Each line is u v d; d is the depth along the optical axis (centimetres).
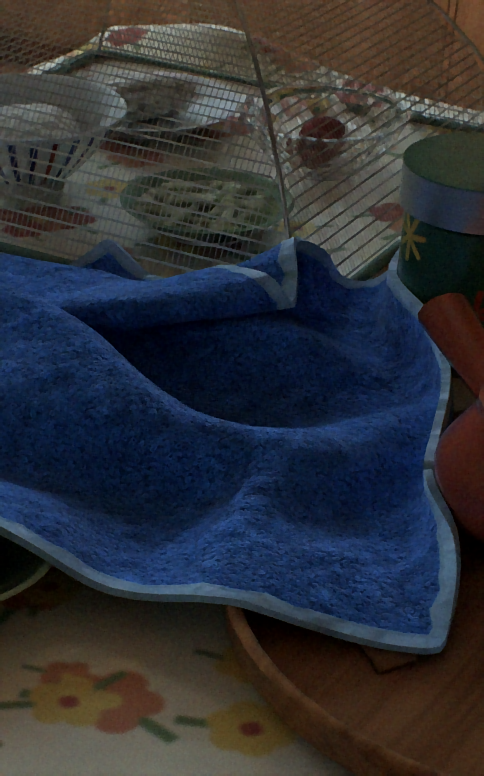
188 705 71.0
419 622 73.5
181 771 67.6
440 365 87.4
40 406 84.2
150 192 110.3
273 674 69.4
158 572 75.8
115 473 82.8
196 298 91.3
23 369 85.8
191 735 69.4
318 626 72.8
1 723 69.7
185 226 106.4
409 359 93.1
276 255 95.9
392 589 75.2
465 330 85.2
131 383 84.3
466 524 77.6
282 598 73.6
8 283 96.7
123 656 73.5
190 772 67.6
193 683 72.2
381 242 109.4
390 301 95.1
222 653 73.9
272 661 72.4
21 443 83.9
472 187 88.5
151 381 91.9
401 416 86.1
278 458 81.7
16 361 86.4
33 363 85.9
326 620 73.1
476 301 92.0
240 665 73.3
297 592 74.1
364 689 71.1
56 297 94.2
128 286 94.0
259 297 91.9
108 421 83.2
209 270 94.7
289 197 109.6
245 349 92.3
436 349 88.6
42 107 113.5
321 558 76.3
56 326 87.4
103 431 83.1
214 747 68.9
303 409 90.5
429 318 86.4
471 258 90.6
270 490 80.2
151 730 69.6
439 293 92.4
